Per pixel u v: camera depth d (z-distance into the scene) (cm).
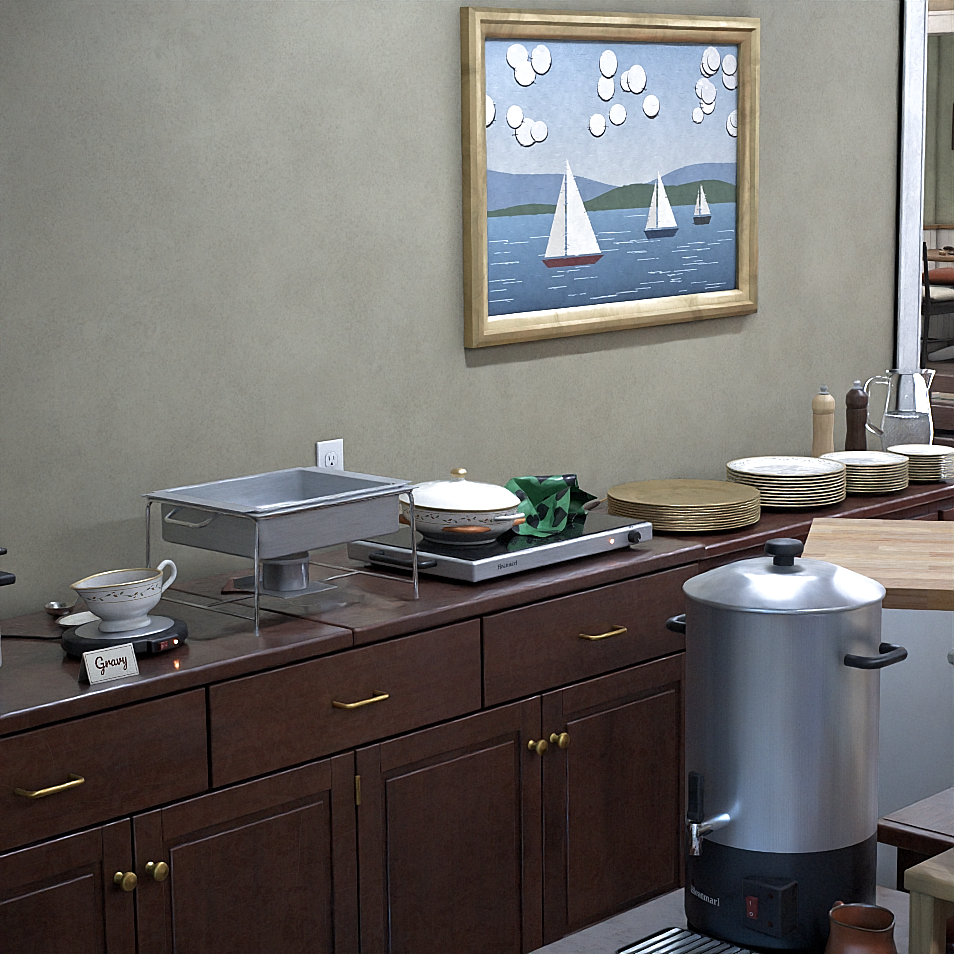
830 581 243.5
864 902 248.7
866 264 561.7
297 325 421.0
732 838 245.3
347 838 369.3
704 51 502.6
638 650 421.9
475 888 394.9
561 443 481.6
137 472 396.5
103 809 330.4
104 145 383.3
